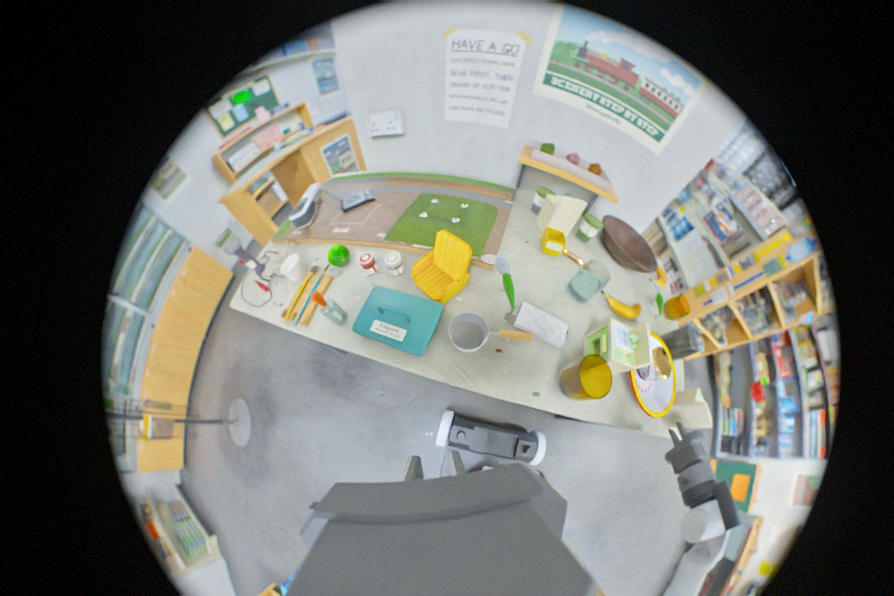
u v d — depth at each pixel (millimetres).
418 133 351
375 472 959
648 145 179
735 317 706
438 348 340
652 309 431
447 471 854
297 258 323
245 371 970
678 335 313
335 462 940
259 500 743
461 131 339
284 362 1038
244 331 1040
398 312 293
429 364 332
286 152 458
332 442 968
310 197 335
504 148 376
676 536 902
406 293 333
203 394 818
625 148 229
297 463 894
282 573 569
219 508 570
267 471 829
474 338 350
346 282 357
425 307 328
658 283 449
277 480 829
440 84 183
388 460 986
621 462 1089
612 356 266
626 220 452
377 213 386
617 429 1146
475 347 347
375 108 240
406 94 208
